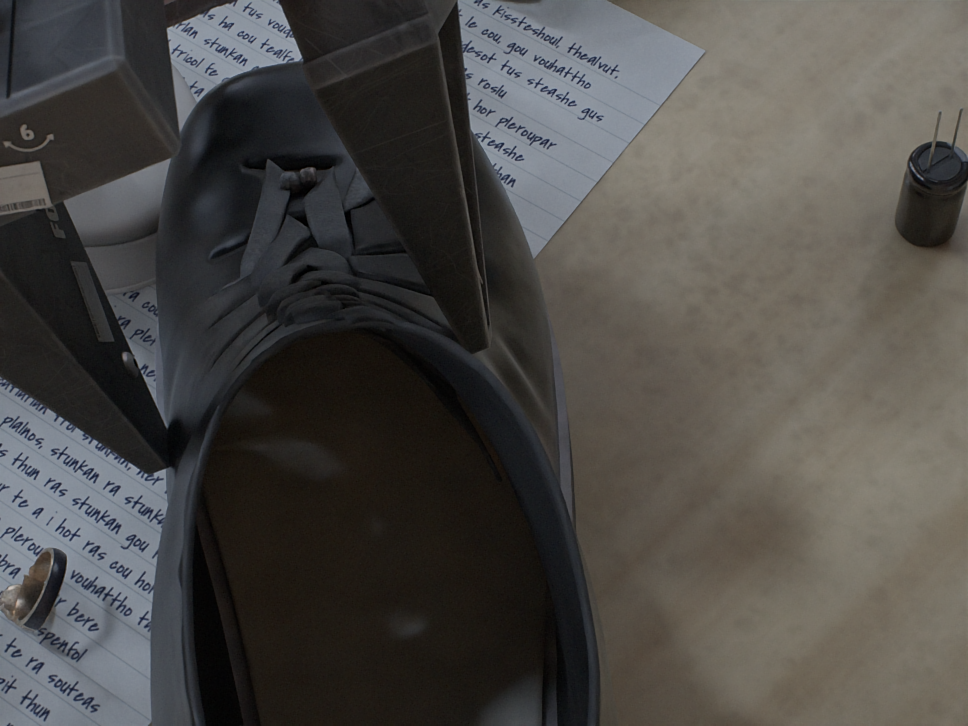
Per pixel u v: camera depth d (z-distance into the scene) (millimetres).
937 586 520
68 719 508
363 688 474
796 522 530
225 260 493
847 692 506
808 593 520
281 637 484
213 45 615
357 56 391
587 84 603
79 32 336
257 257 482
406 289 469
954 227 568
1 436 549
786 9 615
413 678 475
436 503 504
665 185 584
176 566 380
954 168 552
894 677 508
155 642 392
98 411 453
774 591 520
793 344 557
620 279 569
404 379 525
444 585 490
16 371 438
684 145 591
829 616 516
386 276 472
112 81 332
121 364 467
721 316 562
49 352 435
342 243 484
